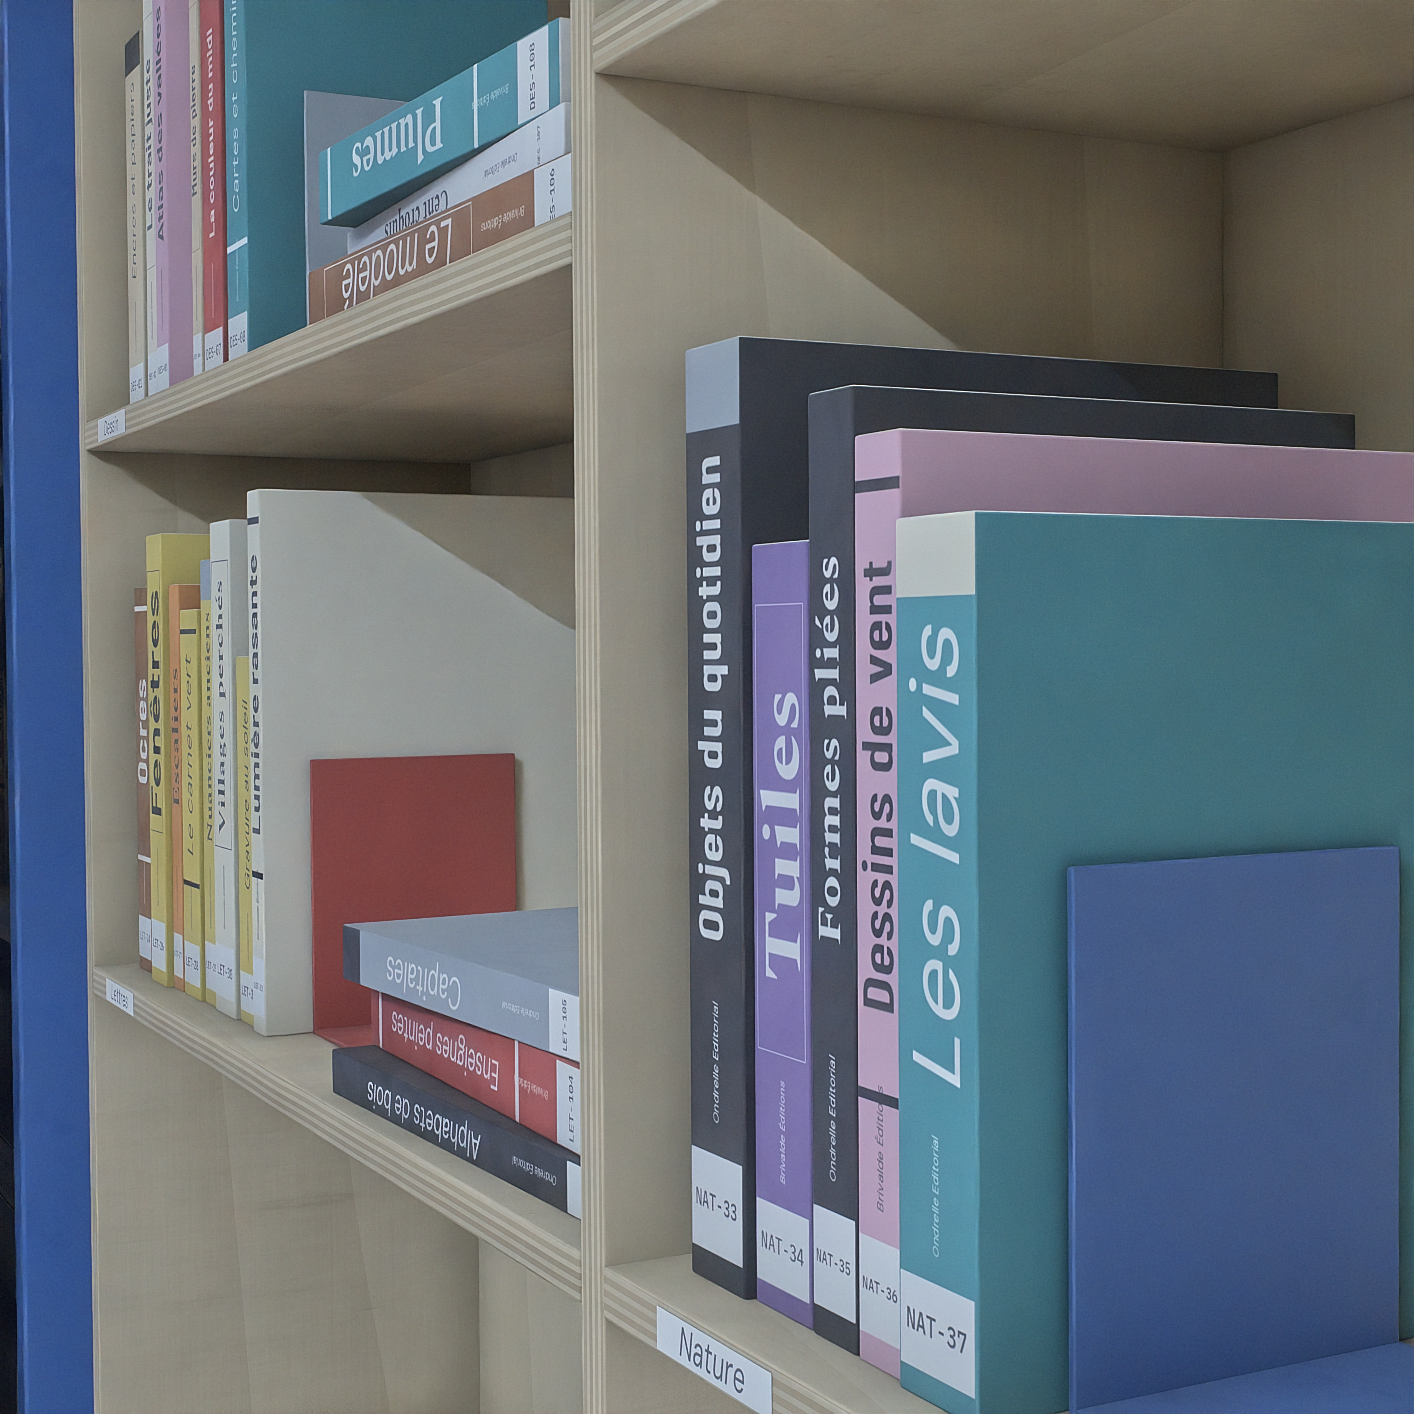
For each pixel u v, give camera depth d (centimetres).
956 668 58.3
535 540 124.5
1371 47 70.3
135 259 140.7
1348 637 63.7
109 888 145.0
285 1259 151.2
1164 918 60.0
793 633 66.8
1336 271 80.0
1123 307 83.3
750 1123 69.7
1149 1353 60.1
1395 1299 64.4
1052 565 58.7
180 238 134.3
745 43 69.3
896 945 61.7
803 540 66.3
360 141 98.3
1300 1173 62.5
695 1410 75.6
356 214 100.7
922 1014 60.1
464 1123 88.9
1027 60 71.5
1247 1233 61.6
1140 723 60.2
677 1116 75.1
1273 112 78.8
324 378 106.2
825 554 64.9
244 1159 149.7
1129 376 76.2
